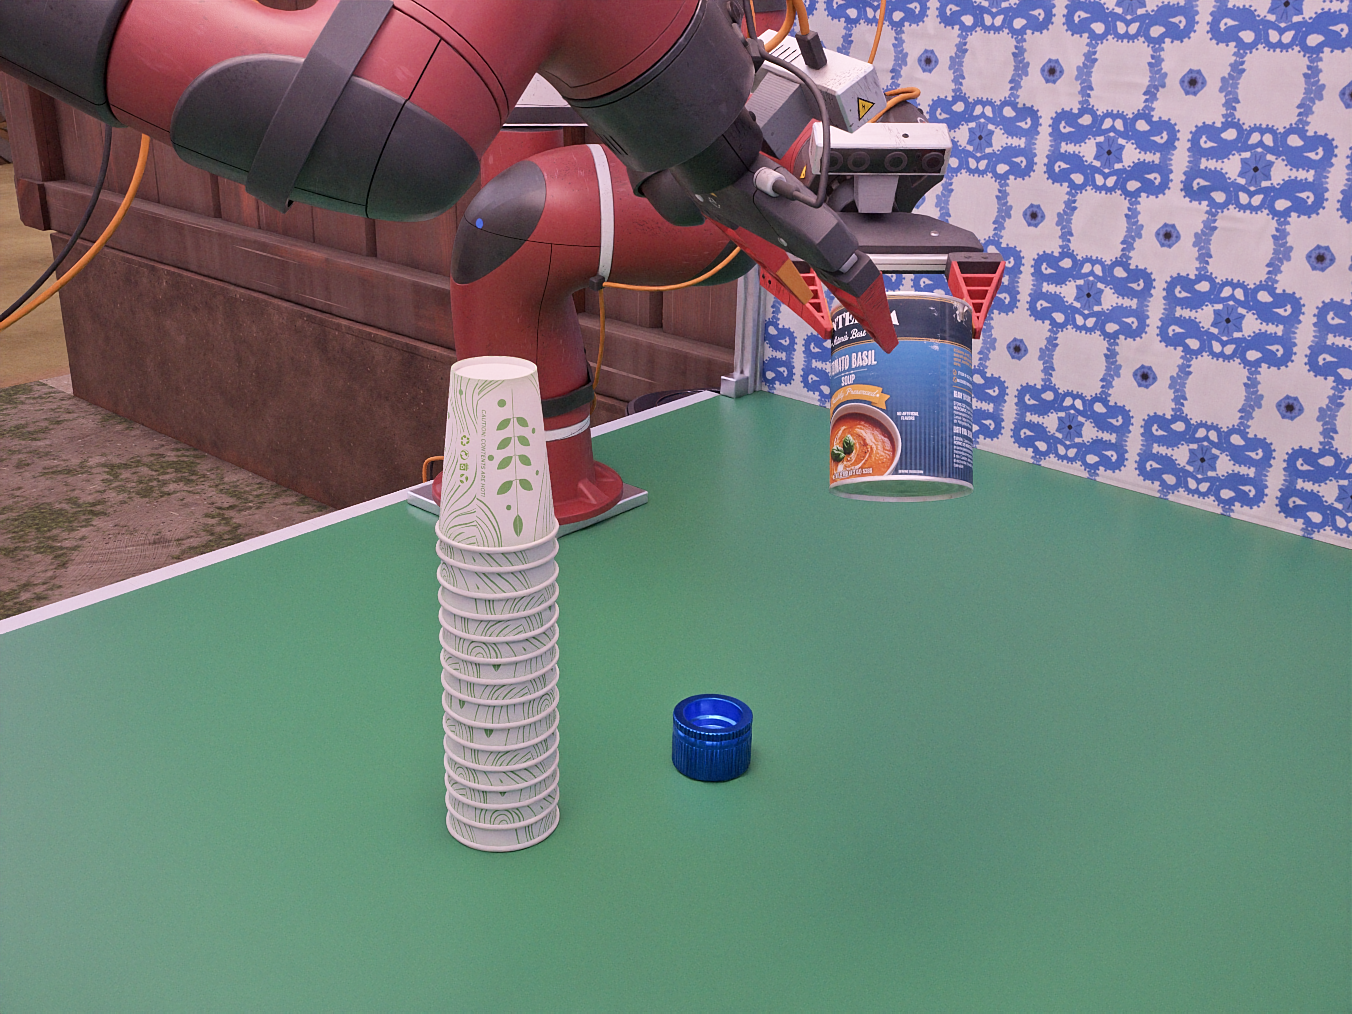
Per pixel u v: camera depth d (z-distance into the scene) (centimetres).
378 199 54.3
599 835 97.8
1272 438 151.4
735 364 194.5
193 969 84.4
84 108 53.9
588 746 108.5
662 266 134.4
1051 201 160.6
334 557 140.0
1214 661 124.5
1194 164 149.0
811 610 131.8
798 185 67.4
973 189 166.7
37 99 404.2
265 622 126.5
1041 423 169.1
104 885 91.5
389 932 87.8
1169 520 155.2
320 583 134.4
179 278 371.5
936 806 102.3
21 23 51.0
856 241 68.1
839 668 121.3
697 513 153.4
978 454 173.8
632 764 106.3
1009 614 132.2
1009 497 160.4
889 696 117.1
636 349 271.1
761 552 144.0
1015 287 166.5
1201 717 115.3
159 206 381.3
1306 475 150.1
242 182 55.3
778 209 67.3
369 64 51.9
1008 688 118.9
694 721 107.3
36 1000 81.7
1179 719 114.9
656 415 185.7
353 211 55.5
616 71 61.2
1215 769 108.1
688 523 150.7
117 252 390.9
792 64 66.0
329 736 108.9
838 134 91.3
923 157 91.7
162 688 115.2
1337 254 142.2
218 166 54.2
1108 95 153.1
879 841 98.1
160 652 120.8
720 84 63.7
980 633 128.3
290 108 51.3
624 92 62.1
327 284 332.3
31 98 403.1
